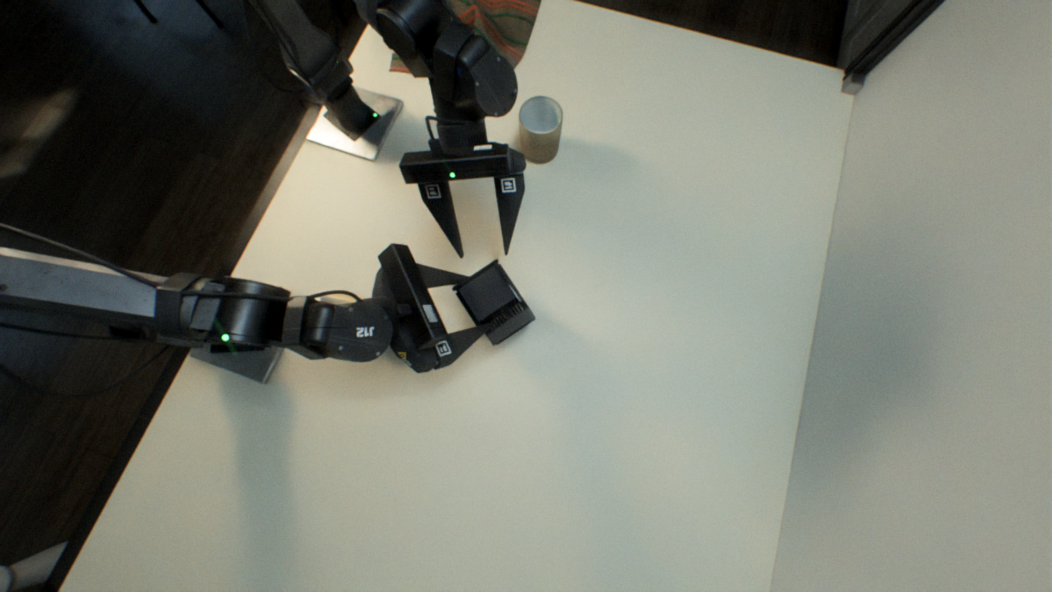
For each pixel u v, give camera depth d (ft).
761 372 2.220
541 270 2.379
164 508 2.079
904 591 1.357
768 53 2.748
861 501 1.627
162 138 5.328
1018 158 1.454
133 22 5.814
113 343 4.653
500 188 1.673
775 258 2.383
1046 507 1.076
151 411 2.210
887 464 1.568
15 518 4.204
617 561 1.999
